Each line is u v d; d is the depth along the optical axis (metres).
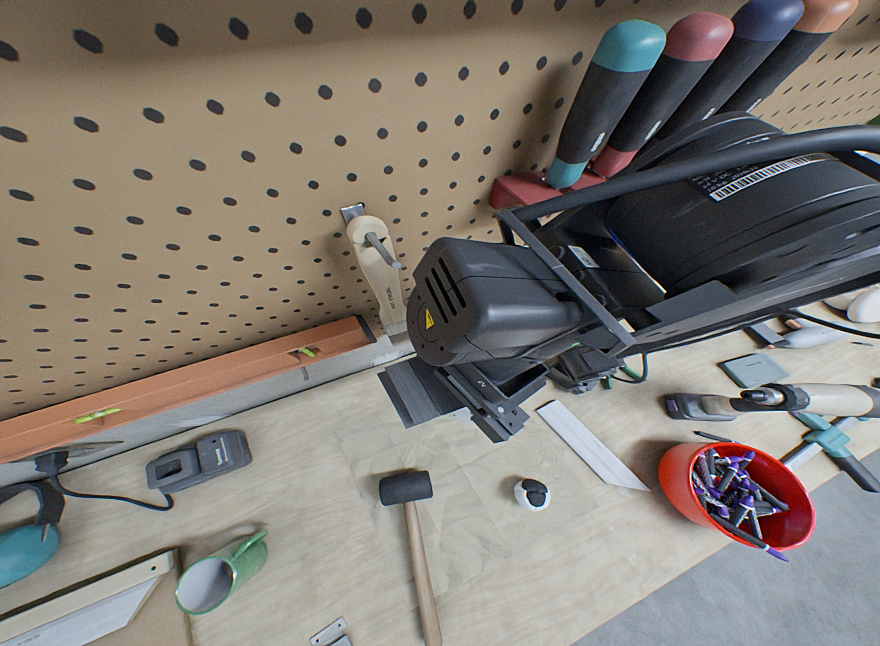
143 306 0.219
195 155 0.141
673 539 0.522
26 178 0.126
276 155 0.155
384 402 0.635
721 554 1.206
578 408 0.639
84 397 0.285
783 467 0.499
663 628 1.087
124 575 0.459
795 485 0.491
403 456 0.579
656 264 0.107
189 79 0.117
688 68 0.160
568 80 0.178
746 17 0.158
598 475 0.571
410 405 0.256
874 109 0.373
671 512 0.543
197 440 0.586
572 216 0.119
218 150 0.143
